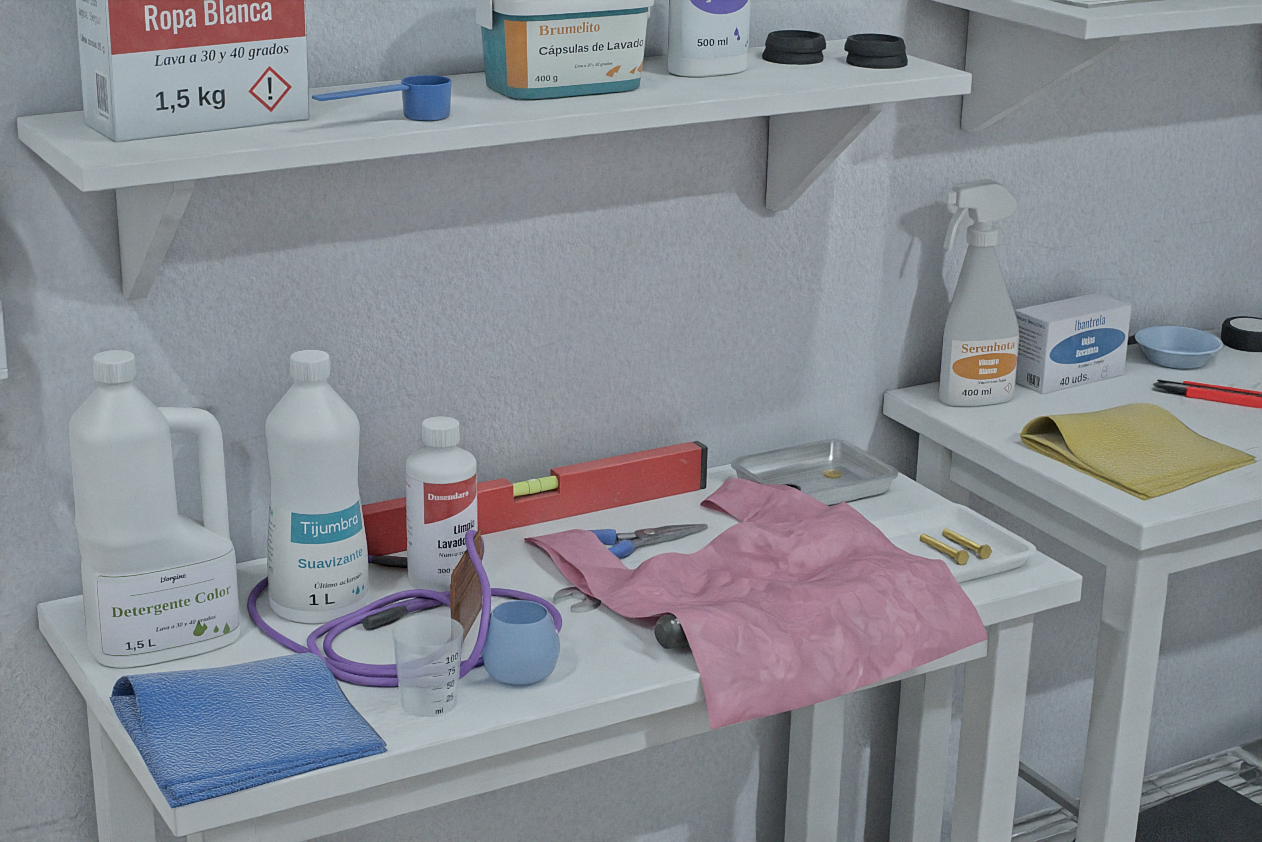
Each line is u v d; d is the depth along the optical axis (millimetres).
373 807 1712
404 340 1995
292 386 1823
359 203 1925
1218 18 2014
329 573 1845
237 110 1704
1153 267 2466
